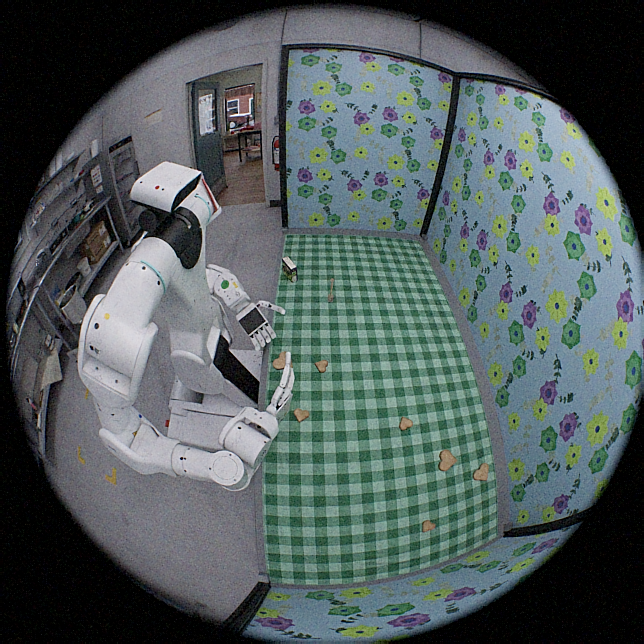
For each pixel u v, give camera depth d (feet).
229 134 16.347
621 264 0.518
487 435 2.100
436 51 3.099
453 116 2.300
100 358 0.848
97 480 2.657
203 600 1.422
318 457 2.011
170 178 0.967
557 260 1.365
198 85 4.697
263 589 0.925
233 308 2.482
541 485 1.174
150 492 3.061
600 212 0.621
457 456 1.989
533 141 1.107
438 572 1.086
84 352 0.784
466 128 2.174
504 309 2.259
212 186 9.655
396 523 1.605
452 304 3.248
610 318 0.742
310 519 1.636
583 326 1.093
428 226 4.066
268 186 8.704
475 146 2.157
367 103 2.390
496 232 2.252
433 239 3.959
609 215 0.507
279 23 2.193
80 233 4.358
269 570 1.238
